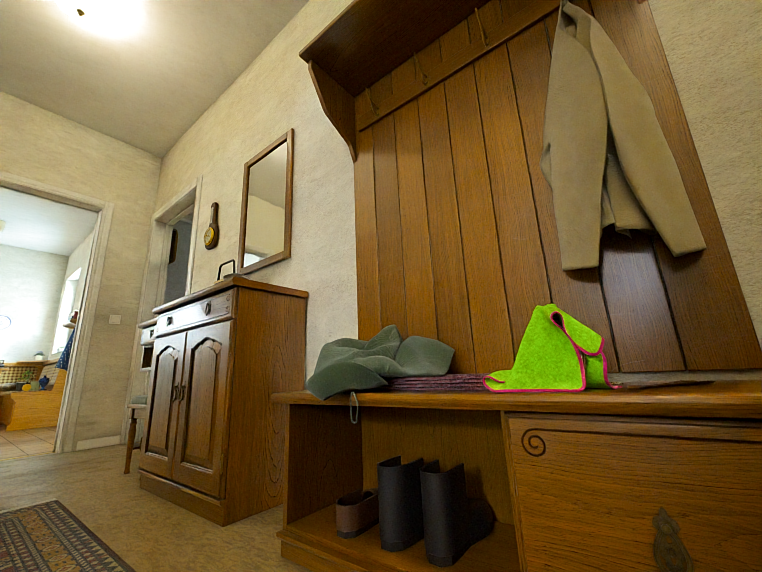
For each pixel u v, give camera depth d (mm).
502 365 982
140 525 1177
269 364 1387
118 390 2887
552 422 564
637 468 487
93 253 2952
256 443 1279
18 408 4094
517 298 988
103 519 1244
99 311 2887
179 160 3160
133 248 3177
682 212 727
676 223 719
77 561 941
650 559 463
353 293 1434
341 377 779
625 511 487
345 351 951
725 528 425
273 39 2347
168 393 1542
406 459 1112
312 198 1737
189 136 3100
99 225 3001
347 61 1442
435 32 1336
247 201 2154
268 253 1891
